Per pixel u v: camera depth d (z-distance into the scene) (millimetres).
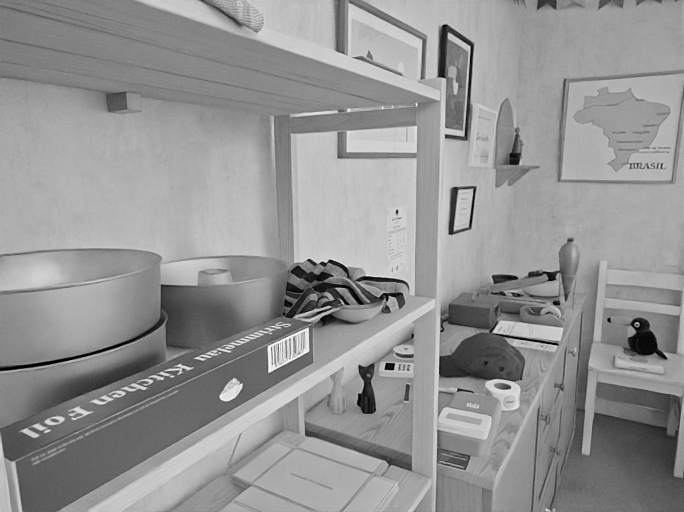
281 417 1083
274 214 1004
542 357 1459
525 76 2669
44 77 553
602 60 2470
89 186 664
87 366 407
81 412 345
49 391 393
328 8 1105
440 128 781
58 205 631
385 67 683
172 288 578
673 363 2280
